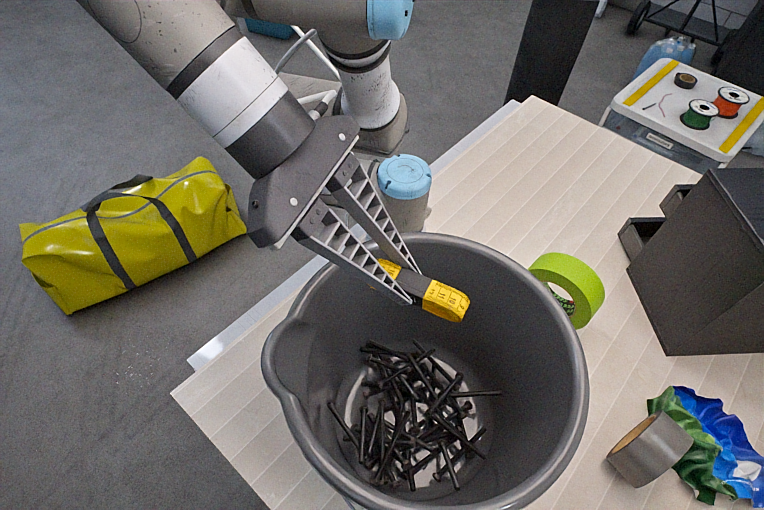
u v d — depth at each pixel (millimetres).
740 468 661
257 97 286
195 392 709
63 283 1690
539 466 438
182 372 1672
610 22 3388
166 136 2460
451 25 3287
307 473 645
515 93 1761
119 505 1411
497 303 614
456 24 3298
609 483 648
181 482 1454
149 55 266
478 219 943
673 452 575
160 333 1763
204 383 718
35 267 1617
